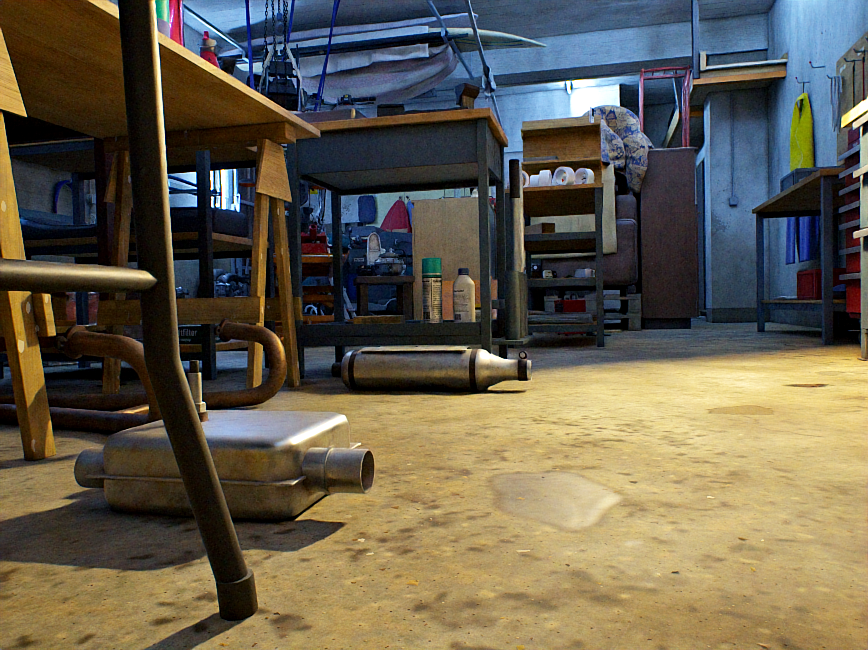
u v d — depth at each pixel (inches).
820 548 25.49
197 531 29.03
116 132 77.19
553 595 21.93
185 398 20.13
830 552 25.08
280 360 65.28
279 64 184.46
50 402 63.36
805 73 208.69
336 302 104.53
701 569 23.77
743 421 52.00
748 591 21.90
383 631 19.76
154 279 19.37
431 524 29.27
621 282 207.90
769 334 172.18
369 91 246.18
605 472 37.48
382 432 50.76
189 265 250.41
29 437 43.32
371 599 21.93
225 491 29.99
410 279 166.75
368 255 182.74
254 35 263.02
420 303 211.58
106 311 75.43
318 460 30.45
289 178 89.60
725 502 31.49
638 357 111.97
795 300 153.45
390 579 23.49
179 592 22.80
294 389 78.61
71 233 99.54
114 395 63.57
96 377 98.26
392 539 27.51
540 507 31.35
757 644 18.55
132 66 19.03
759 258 185.49
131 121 19.21
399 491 34.57
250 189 295.92
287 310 79.20
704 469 37.66
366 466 31.73
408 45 232.09
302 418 34.86
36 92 62.59
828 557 24.60
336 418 35.51
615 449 43.21
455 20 241.94
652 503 31.59
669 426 50.62
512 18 252.51
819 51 195.39
